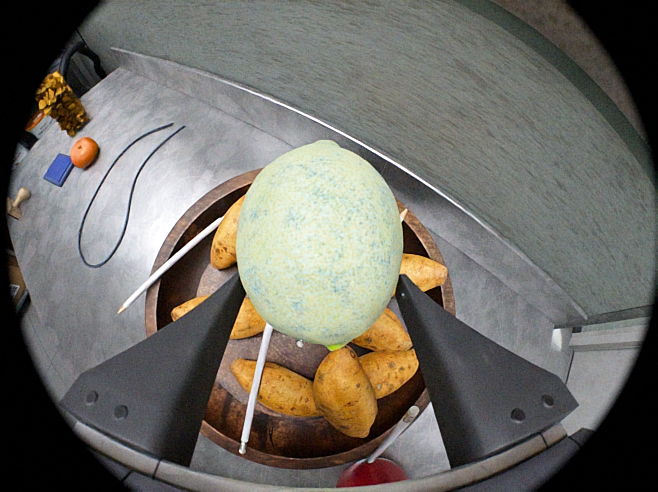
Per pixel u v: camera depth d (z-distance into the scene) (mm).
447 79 172
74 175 296
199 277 264
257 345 251
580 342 1086
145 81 414
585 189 148
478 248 312
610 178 119
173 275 236
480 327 303
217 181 333
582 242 188
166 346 57
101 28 317
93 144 296
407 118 236
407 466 214
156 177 322
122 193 302
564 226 196
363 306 82
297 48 222
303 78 260
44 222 249
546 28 82
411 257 247
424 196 300
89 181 298
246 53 259
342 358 167
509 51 115
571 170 149
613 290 183
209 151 351
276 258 77
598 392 746
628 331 719
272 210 81
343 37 187
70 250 248
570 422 801
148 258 276
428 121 223
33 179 271
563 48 84
